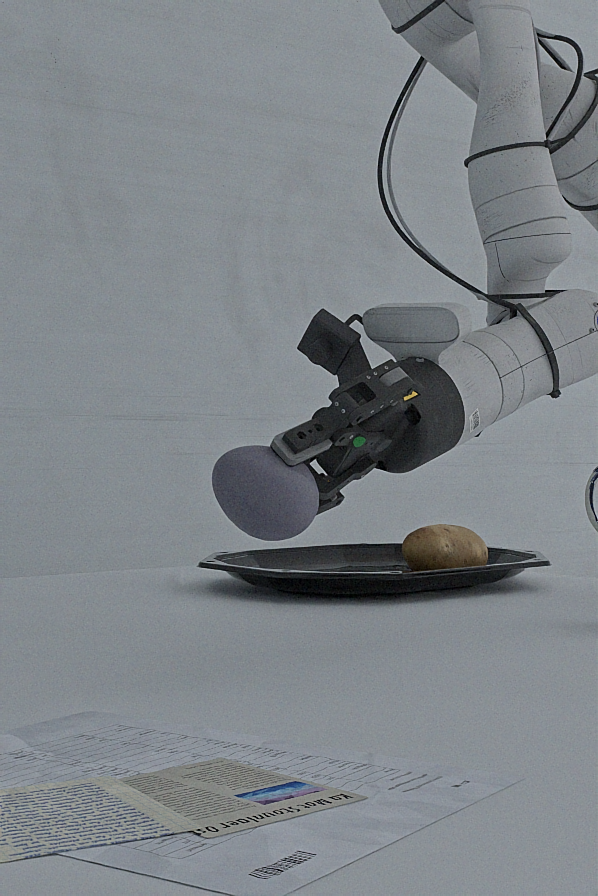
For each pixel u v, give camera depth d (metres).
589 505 1.165
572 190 1.242
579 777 0.672
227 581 1.531
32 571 2.171
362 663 0.998
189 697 0.868
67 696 0.870
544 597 1.398
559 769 0.688
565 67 1.251
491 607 1.317
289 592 1.427
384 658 1.020
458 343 0.993
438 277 2.683
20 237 2.152
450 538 1.464
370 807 0.615
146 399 2.292
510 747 0.735
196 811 0.605
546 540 2.875
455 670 0.970
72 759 0.702
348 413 0.895
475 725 0.790
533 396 1.062
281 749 0.726
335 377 2.532
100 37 2.233
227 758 0.705
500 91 1.102
